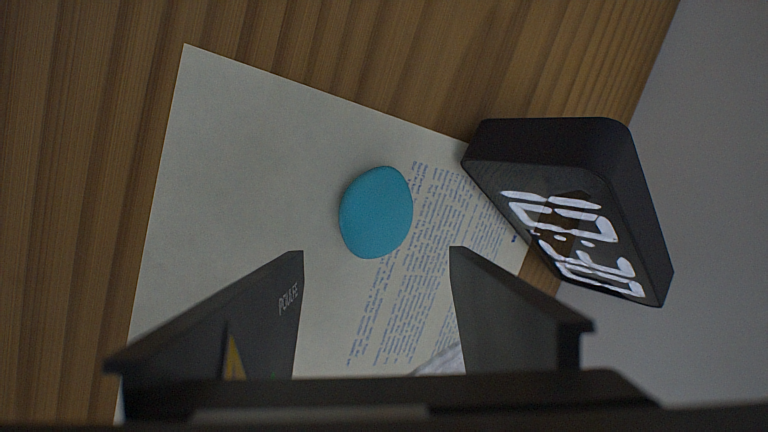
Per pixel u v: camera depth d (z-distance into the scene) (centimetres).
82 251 13.2
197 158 14.2
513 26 20.3
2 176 11.4
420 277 23.0
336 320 20.6
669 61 29.0
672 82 28.7
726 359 24.4
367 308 21.5
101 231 13.4
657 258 21.4
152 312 15.2
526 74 22.0
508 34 20.3
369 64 16.7
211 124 14.1
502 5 19.4
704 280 25.8
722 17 26.6
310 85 15.6
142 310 15.0
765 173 24.0
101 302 14.1
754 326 23.5
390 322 22.9
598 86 26.2
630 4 25.1
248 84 14.3
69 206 12.6
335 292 19.9
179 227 14.7
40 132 11.6
